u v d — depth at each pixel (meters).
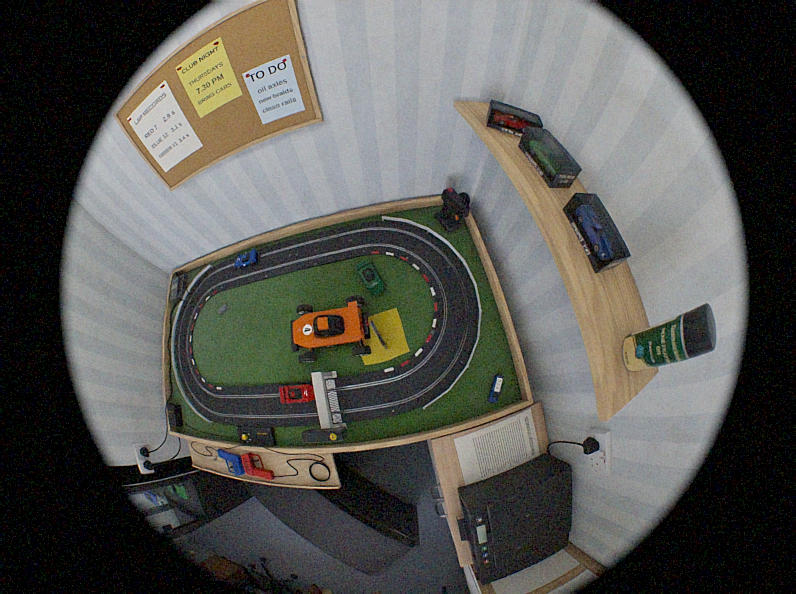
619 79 0.143
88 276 0.242
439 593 0.623
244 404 0.652
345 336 0.666
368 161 0.707
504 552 0.317
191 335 0.739
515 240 0.744
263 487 0.686
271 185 0.675
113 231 0.388
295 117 0.466
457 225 0.894
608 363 0.242
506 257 0.835
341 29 0.269
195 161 0.432
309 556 0.795
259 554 0.702
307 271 0.851
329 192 0.797
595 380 0.245
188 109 0.272
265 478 0.545
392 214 0.943
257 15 0.144
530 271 0.691
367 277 0.803
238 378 0.694
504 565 0.295
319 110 0.469
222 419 0.620
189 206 0.578
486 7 0.218
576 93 0.266
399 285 0.827
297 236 0.913
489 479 0.555
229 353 0.728
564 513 0.350
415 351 0.744
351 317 0.642
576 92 0.264
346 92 0.450
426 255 0.861
